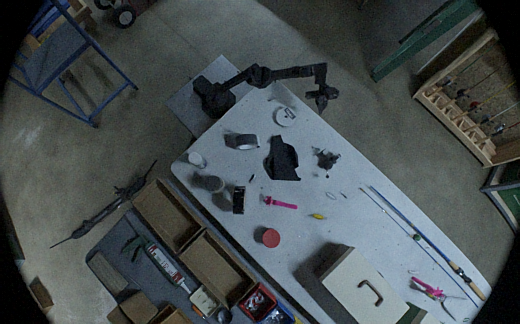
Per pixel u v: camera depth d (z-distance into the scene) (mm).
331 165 1133
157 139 1971
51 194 1863
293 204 1027
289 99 1252
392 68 1837
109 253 1078
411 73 2122
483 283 1038
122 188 1726
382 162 1936
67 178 1895
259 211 1127
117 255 1077
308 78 2098
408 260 1076
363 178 1163
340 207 1132
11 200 1842
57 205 1843
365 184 1156
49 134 1981
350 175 1166
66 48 1354
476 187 1889
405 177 1909
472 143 1845
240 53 2151
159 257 1030
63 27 1397
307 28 2217
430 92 1990
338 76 2105
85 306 1669
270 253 1086
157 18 2246
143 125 1998
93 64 2136
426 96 1997
